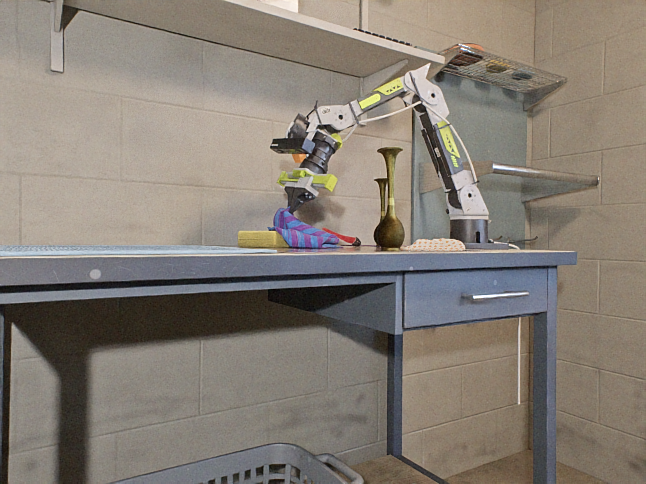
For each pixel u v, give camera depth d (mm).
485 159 1848
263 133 1365
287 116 1406
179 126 1238
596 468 1808
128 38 1172
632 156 1706
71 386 1114
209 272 639
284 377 1410
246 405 1347
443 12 1742
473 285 968
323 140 1089
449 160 1181
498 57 1611
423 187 1648
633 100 1705
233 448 1328
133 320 1183
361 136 1553
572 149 1885
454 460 1800
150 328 1205
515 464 1902
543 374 1112
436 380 1746
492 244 1171
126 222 1172
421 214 1673
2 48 1038
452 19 1767
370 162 1573
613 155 1758
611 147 1764
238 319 1331
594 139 1815
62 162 1098
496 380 1926
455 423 1802
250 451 1063
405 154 1655
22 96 1057
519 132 1956
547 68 1977
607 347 1772
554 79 1845
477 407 1866
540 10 2008
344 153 1517
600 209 1795
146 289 632
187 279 661
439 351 1753
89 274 562
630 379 1708
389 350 1569
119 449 1172
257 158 1356
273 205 1384
